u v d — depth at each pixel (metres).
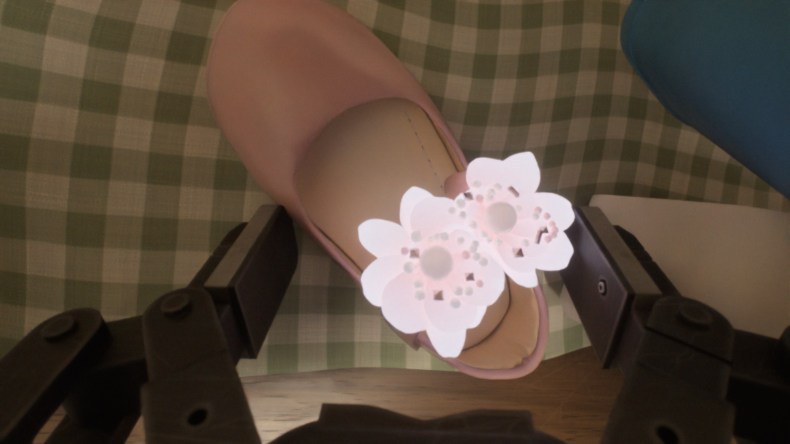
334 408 0.060
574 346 0.164
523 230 0.102
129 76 0.120
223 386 0.056
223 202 0.128
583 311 0.100
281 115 0.102
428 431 0.056
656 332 0.068
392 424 0.058
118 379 0.074
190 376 0.057
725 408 0.051
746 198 0.191
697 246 0.103
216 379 0.057
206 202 0.127
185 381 0.057
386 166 0.128
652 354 0.064
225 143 0.128
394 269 0.097
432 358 0.147
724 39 0.096
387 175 0.129
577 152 0.164
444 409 0.151
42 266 0.115
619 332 0.083
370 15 0.140
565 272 0.113
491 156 0.154
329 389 0.139
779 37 0.081
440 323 0.094
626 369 0.082
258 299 0.095
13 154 0.112
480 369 0.108
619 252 0.089
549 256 0.102
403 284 0.096
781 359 0.066
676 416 0.050
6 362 0.066
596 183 0.167
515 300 0.136
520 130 0.157
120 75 0.119
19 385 0.063
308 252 0.135
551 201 0.107
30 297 0.113
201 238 0.126
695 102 0.109
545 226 0.099
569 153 0.163
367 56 0.108
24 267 0.113
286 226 0.114
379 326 0.141
